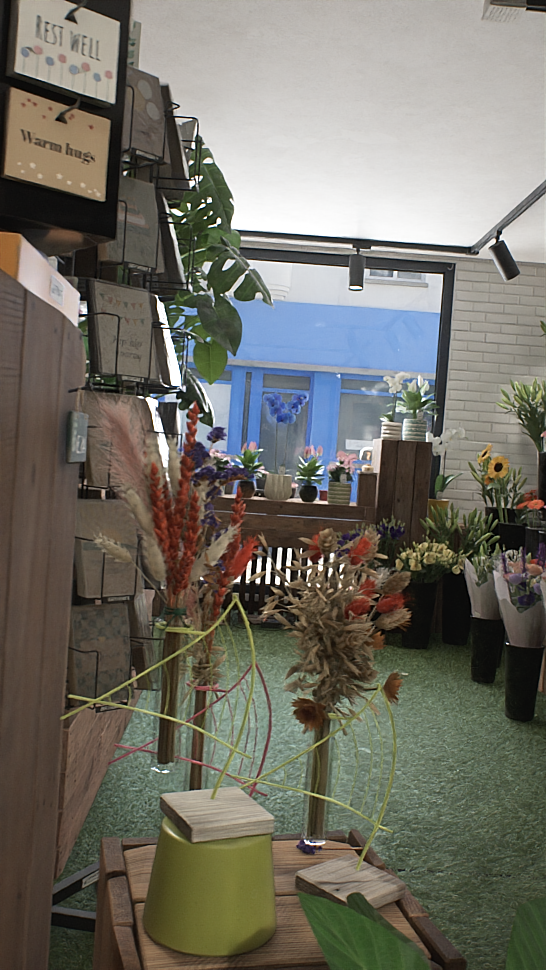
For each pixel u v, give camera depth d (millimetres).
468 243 5651
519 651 3845
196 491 733
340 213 5157
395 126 3746
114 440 814
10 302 548
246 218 5417
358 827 2684
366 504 5492
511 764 3326
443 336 6070
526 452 6089
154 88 1722
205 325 3818
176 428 3937
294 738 3448
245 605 6066
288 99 3538
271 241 5970
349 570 807
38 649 694
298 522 5487
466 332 6050
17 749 647
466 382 6063
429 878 2367
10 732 623
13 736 632
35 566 664
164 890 719
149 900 734
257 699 3949
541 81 3212
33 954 753
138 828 2550
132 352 1694
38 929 766
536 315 6058
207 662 898
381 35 2947
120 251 1656
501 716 3936
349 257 6035
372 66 3185
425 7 2745
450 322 6068
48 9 629
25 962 723
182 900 708
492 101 3419
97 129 663
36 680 695
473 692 4304
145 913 737
